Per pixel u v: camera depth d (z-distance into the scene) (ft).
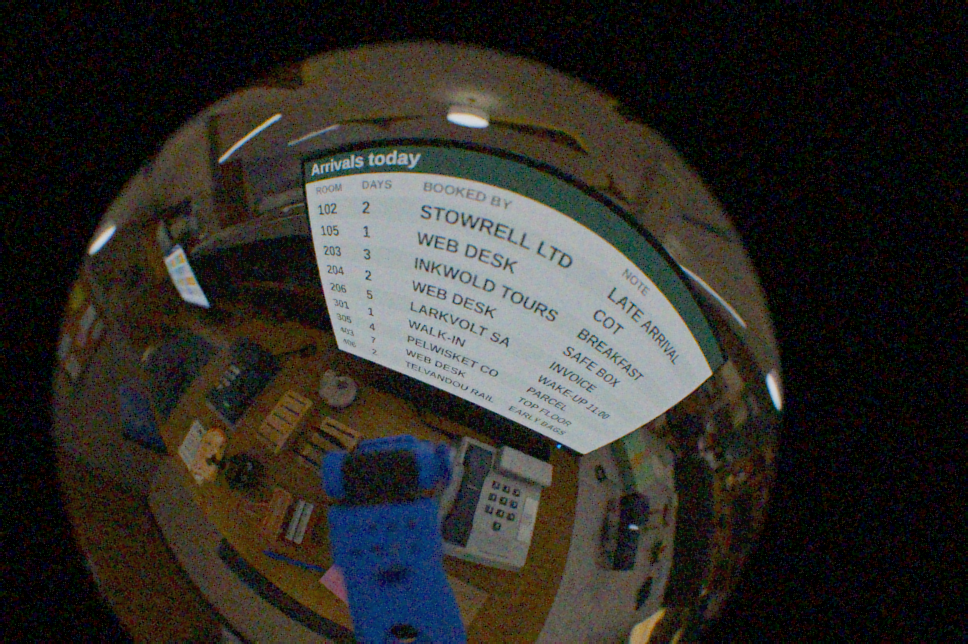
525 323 0.543
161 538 1.392
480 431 1.358
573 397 0.670
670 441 4.982
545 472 1.021
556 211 0.242
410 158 0.243
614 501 1.132
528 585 0.833
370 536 0.226
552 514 1.085
